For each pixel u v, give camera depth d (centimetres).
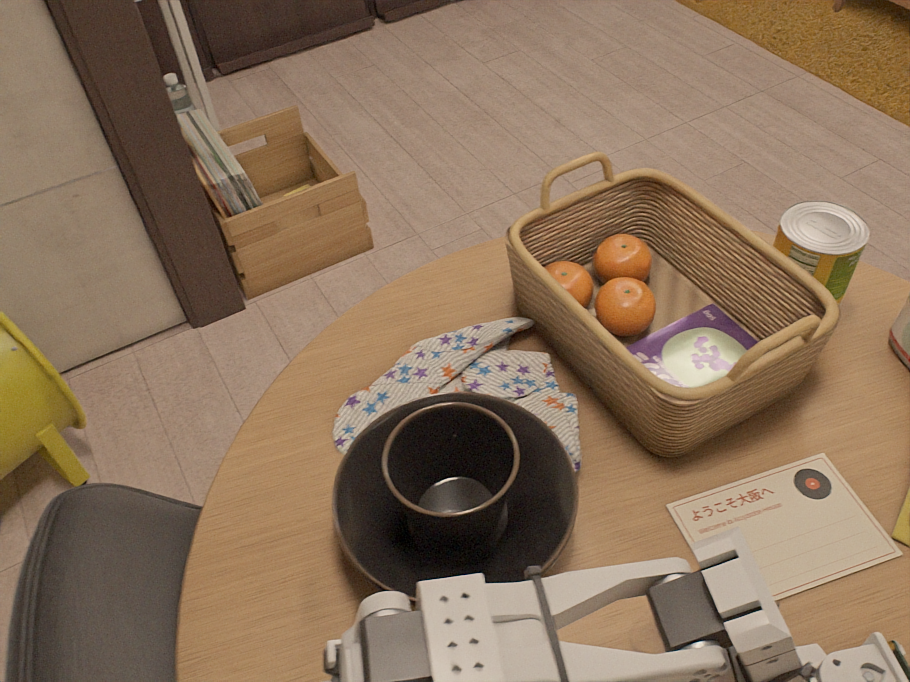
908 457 66.7
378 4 281.7
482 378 72.9
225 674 57.8
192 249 169.7
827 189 204.9
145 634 59.4
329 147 231.9
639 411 65.6
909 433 68.3
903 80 233.8
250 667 58.1
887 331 76.2
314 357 78.5
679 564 36.8
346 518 60.0
